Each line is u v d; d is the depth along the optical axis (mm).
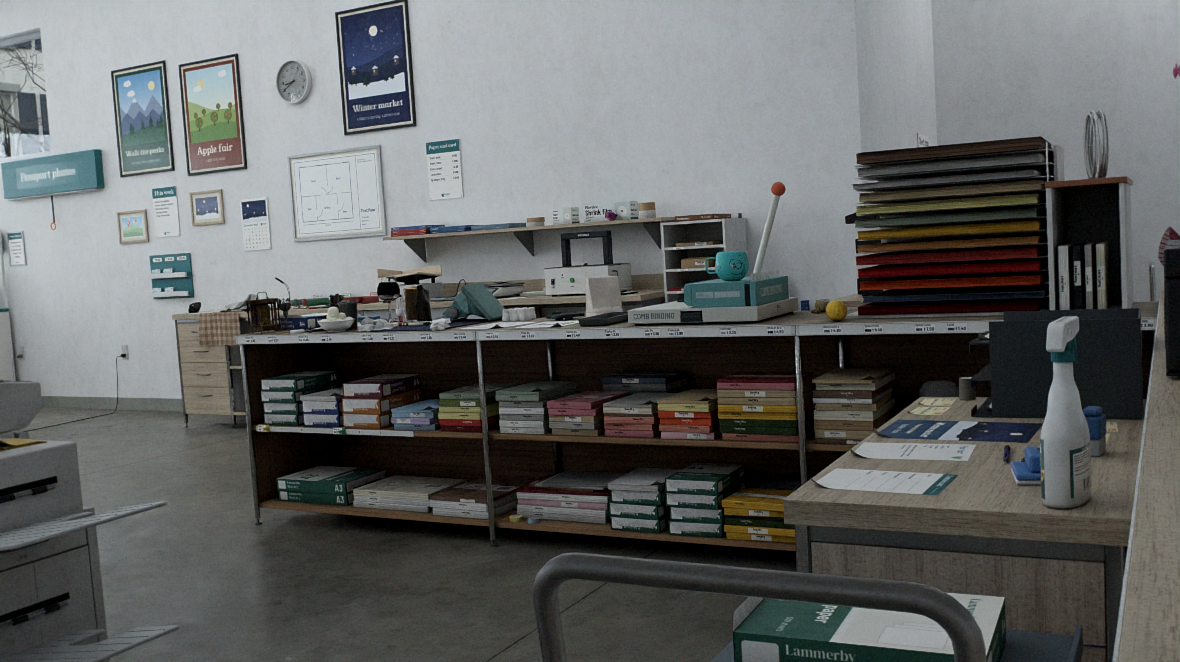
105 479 6463
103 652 2096
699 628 3399
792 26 6566
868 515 1650
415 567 4256
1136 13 7802
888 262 3752
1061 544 1537
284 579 4197
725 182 6863
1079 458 1544
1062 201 3724
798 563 1723
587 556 972
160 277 9259
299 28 8362
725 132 6831
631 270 7230
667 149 7026
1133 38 7827
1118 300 3767
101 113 9505
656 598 3711
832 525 1678
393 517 4746
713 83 6837
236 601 3955
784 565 3990
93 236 9707
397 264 8135
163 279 9316
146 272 9425
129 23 9235
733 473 4178
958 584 1610
